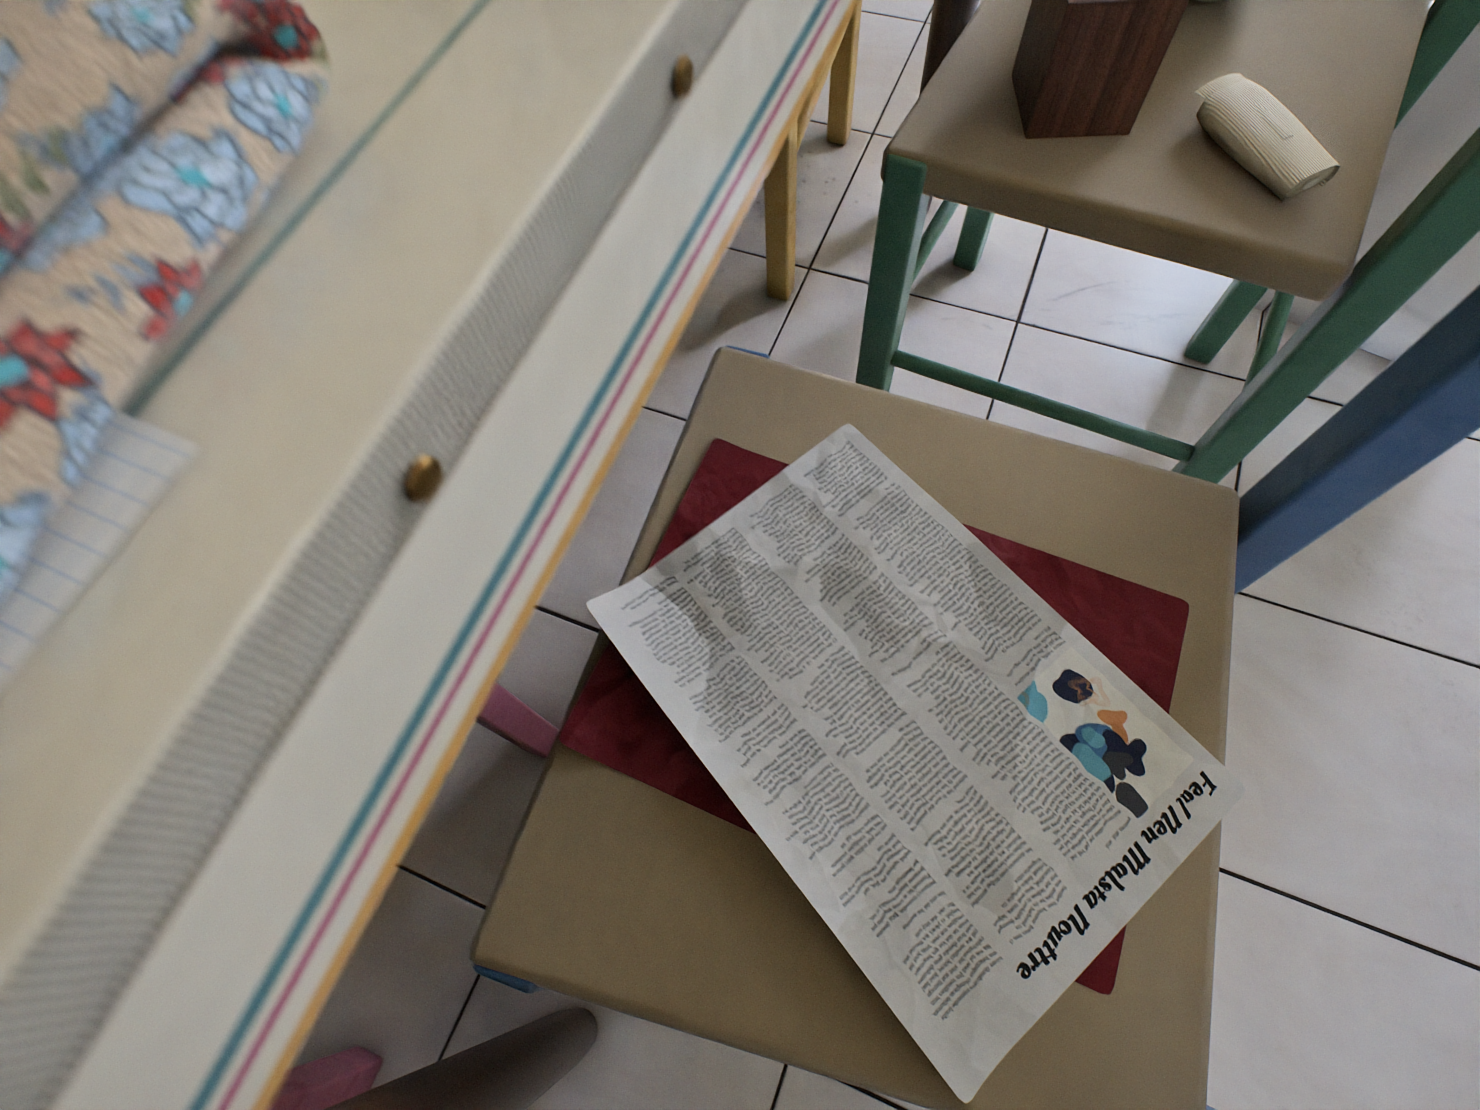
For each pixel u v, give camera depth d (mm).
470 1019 752
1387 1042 705
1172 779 388
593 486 219
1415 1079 692
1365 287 523
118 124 129
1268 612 884
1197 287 1093
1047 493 463
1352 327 550
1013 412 1019
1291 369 602
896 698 412
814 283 1135
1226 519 449
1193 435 990
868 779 395
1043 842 379
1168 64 624
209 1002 134
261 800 130
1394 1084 691
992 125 604
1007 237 1153
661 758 407
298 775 137
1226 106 559
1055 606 431
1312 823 786
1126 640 421
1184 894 367
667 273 221
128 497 125
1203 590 431
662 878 382
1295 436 981
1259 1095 693
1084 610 429
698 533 461
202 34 134
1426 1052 700
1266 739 824
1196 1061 339
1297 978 730
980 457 476
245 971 141
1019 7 667
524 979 370
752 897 376
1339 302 542
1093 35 524
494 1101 460
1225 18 645
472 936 783
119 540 122
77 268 122
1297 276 542
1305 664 856
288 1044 162
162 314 131
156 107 136
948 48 941
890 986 350
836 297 1121
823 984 359
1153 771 390
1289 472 418
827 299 1121
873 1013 353
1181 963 355
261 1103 159
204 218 136
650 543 463
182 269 132
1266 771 810
